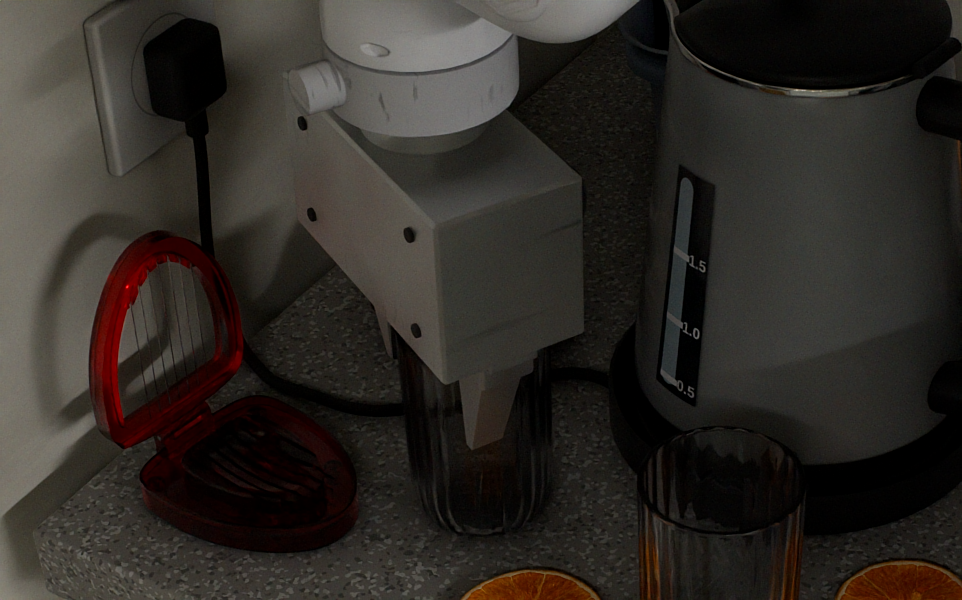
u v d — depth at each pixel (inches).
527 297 32.09
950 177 34.82
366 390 40.82
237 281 43.67
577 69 50.68
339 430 39.85
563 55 53.30
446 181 31.37
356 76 30.93
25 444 39.08
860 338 34.99
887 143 33.37
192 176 41.32
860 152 33.30
